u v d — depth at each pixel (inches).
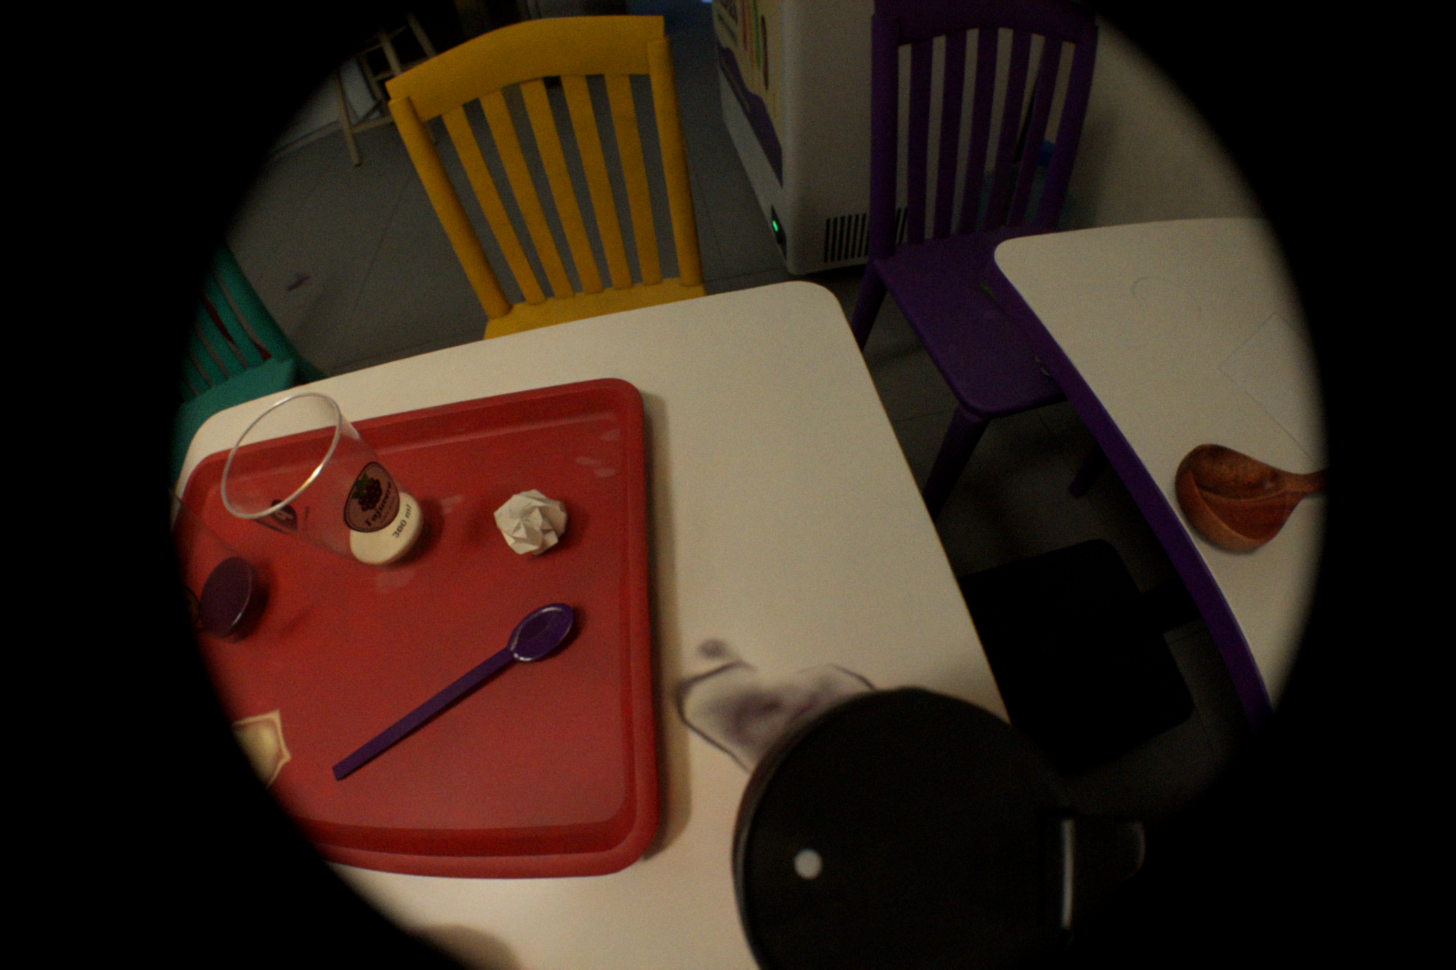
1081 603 37.63
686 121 85.83
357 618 11.33
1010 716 33.95
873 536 11.76
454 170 84.23
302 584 11.87
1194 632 36.21
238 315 68.74
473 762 9.59
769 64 43.21
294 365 35.31
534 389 13.73
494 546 12.14
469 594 11.52
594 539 12.07
